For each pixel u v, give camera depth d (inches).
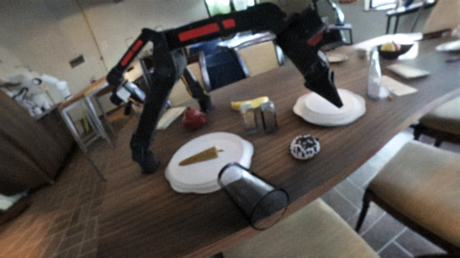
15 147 77.33
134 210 20.22
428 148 27.65
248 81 44.48
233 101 37.23
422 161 26.01
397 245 31.82
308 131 23.97
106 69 154.37
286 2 185.91
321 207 26.96
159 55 16.46
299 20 14.73
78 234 56.89
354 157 18.25
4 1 115.60
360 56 41.01
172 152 28.15
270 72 46.19
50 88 141.09
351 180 49.95
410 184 23.56
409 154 27.94
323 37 13.97
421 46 40.04
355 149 19.08
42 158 88.13
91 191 77.49
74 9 125.50
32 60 128.96
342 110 23.57
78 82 149.91
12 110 82.62
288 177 18.93
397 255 30.61
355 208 42.57
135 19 147.65
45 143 94.36
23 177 83.68
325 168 18.41
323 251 21.24
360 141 19.77
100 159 101.01
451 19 42.49
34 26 122.21
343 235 21.92
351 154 18.72
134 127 40.35
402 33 113.15
